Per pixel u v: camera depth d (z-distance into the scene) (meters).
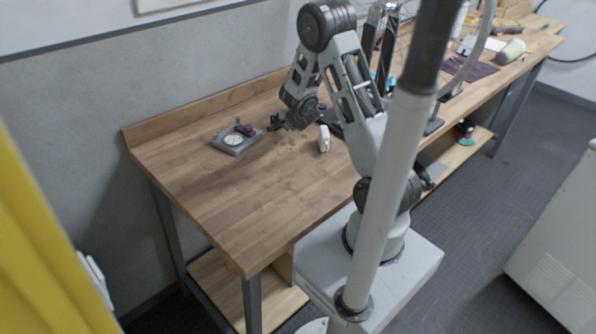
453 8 0.384
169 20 1.084
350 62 0.768
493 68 1.768
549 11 3.230
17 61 0.877
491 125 2.704
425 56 0.419
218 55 1.267
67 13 0.899
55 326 0.297
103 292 0.585
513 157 2.734
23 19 0.845
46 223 0.260
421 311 1.783
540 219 1.629
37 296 0.270
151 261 1.560
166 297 1.761
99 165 1.164
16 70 0.885
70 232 1.214
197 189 1.064
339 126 1.282
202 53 1.219
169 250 1.550
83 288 0.314
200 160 1.158
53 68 0.937
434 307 1.802
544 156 2.764
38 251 0.267
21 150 0.983
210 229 0.959
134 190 1.309
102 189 1.216
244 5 1.239
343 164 1.181
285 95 0.944
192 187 1.069
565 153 2.806
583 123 3.142
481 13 2.374
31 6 0.843
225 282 1.622
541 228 1.637
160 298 1.732
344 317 0.786
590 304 1.541
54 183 1.092
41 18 0.868
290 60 1.530
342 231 0.967
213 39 1.221
